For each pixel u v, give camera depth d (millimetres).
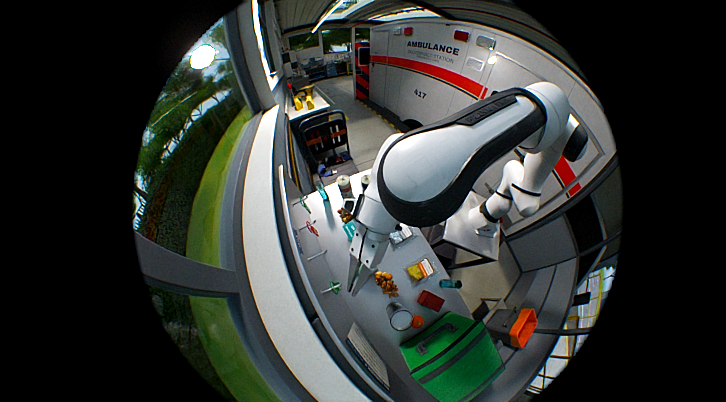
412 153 106
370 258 256
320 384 100
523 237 1074
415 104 1914
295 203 378
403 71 1623
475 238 603
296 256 265
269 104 594
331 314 241
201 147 1839
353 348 200
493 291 1079
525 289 814
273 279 203
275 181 387
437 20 488
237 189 265
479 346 174
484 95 893
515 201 354
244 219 256
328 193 594
